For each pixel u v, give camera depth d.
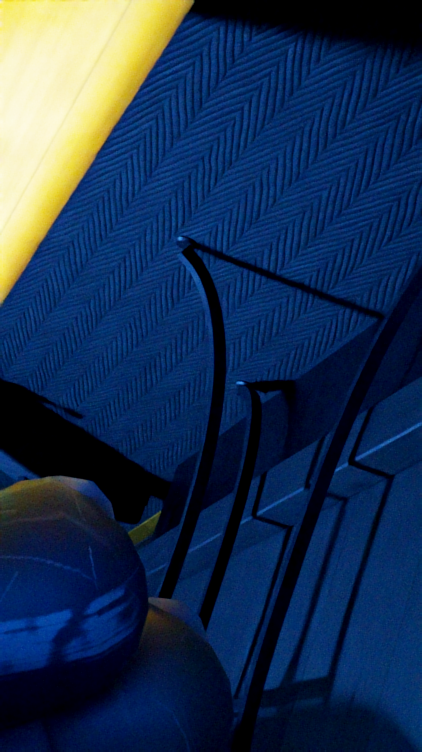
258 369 2.593
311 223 2.092
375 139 1.859
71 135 0.413
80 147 0.422
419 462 1.966
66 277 2.511
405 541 1.897
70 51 0.376
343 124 1.853
